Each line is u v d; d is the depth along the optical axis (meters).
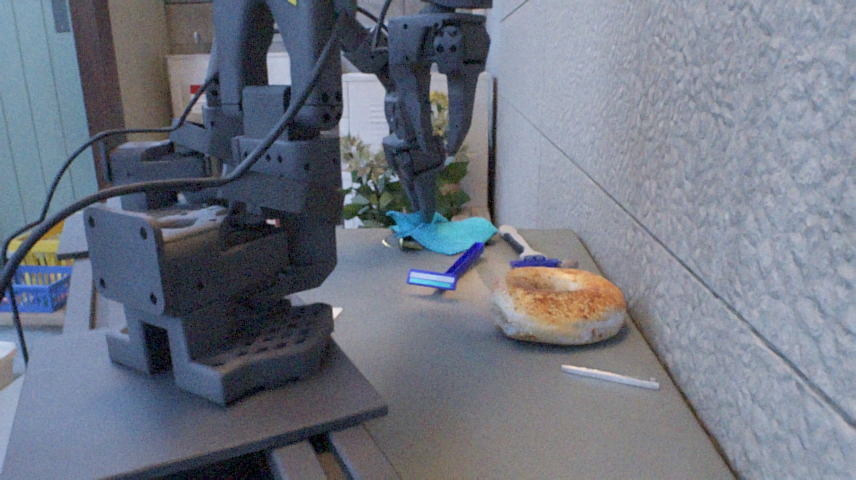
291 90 0.302
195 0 3.027
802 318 0.244
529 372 0.386
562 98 0.814
